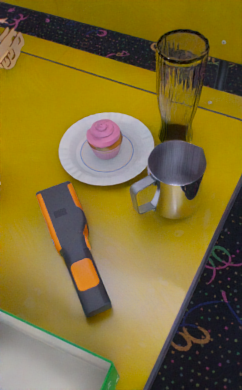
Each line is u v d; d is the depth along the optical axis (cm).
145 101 81.4
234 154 72.2
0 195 70.3
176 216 62.7
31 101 83.5
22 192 70.4
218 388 116.5
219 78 120.4
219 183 68.8
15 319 48.6
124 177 69.3
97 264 61.7
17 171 73.2
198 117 77.9
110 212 66.9
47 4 126.0
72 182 71.0
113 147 69.8
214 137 74.7
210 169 70.6
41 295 59.5
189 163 63.8
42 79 87.3
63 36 218.4
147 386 51.6
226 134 75.0
